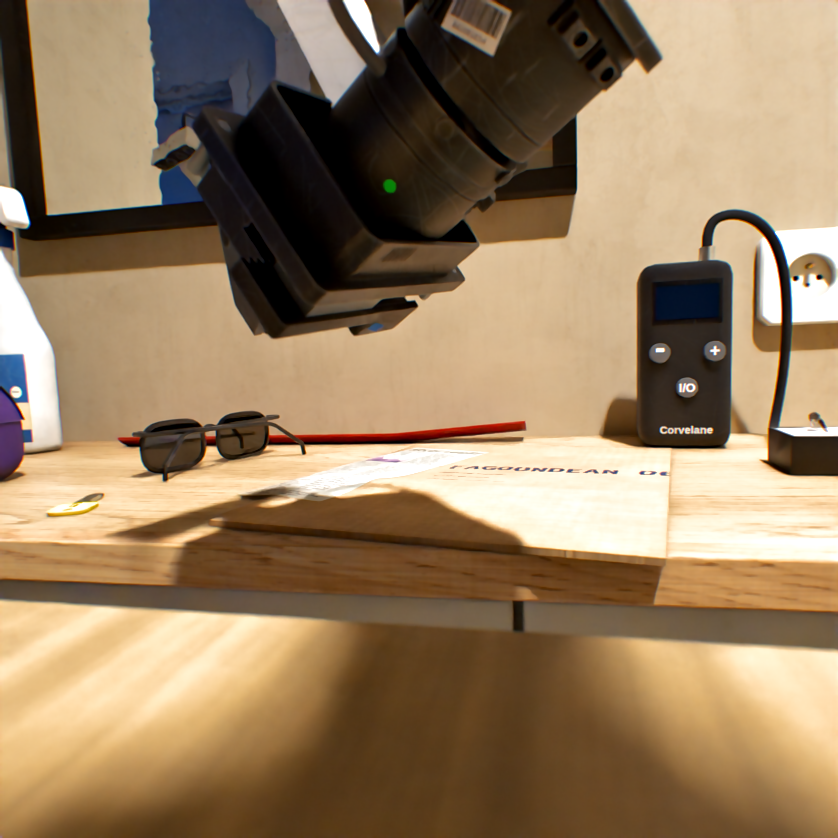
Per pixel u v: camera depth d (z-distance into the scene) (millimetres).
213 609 299
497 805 72
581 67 171
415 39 177
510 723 88
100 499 388
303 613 290
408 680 101
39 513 356
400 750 83
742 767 77
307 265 183
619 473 388
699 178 564
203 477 452
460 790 75
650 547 243
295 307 198
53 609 137
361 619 285
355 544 273
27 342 609
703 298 481
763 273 551
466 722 89
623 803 72
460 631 119
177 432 462
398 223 203
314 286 182
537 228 596
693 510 309
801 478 374
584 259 591
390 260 202
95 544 294
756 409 576
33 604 141
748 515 296
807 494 333
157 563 289
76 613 134
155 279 680
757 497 331
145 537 297
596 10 160
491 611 272
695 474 397
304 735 87
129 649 116
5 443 461
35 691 102
